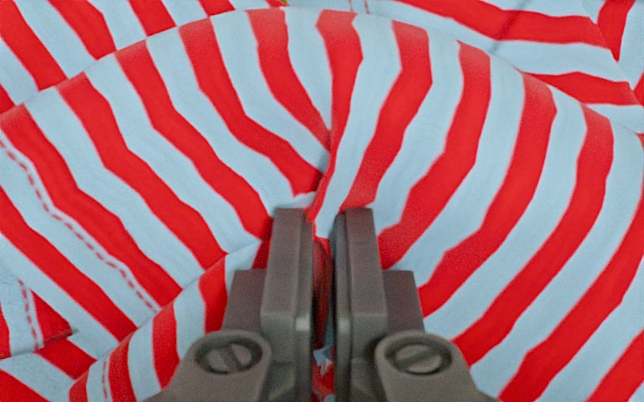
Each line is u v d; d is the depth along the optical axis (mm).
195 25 145
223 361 106
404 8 154
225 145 144
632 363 142
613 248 137
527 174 132
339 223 141
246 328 122
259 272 138
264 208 151
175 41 144
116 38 157
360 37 130
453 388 100
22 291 160
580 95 156
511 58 152
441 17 151
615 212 135
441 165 132
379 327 112
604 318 141
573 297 141
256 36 138
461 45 140
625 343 141
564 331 143
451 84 132
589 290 140
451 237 139
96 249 152
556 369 145
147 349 148
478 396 99
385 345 109
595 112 145
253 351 110
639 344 141
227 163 146
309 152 144
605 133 140
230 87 138
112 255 153
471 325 148
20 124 145
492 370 147
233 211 152
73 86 146
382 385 102
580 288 140
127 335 160
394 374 103
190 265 155
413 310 127
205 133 144
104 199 149
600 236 136
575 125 138
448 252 142
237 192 150
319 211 141
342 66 128
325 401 160
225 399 98
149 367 147
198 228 152
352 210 143
